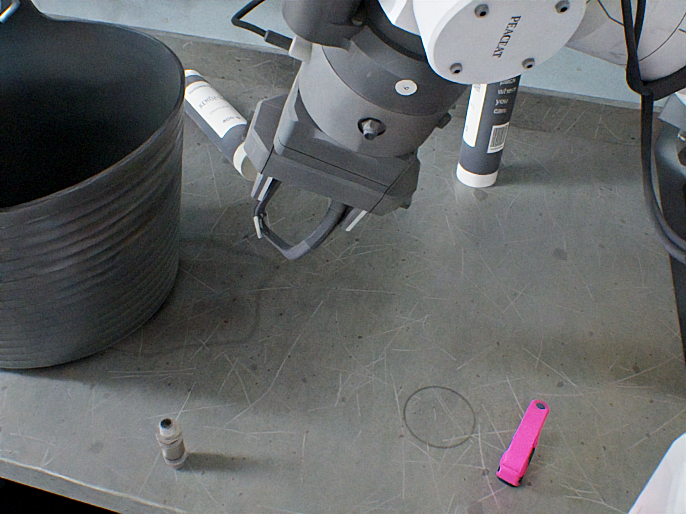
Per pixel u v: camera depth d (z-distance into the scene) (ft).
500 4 0.807
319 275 2.390
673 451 0.384
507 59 0.915
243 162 2.696
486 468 1.840
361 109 1.115
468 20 0.824
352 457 1.854
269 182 1.531
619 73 2.934
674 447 0.388
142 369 2.059
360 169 1.361
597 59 2.920
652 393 2.044
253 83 3.423
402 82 1.036
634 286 2.392
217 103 2.929
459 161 2.816
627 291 2.372
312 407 1.972
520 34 0.869
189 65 3.455
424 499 1.767
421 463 1.846
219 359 2.096
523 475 1.797
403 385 2.041
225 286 2.336
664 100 2.959
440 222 2.632
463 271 2.426
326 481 1.798
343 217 1.653
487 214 2.678
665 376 2.094
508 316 2.266
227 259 2.439
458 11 0.805
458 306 2.295
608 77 2.959
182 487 1.774
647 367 2.119
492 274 2.418
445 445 1.890
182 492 1.763
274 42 1.154
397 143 1.190
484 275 2.413
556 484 1.810
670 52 1.148
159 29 3.428
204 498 1.753
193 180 2.794
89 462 1.820
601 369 2.108
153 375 2.043
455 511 1.745
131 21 3.442
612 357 2.145
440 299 2.317
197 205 2.670
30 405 1.951
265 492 1.770
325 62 1.110
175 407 1.959
